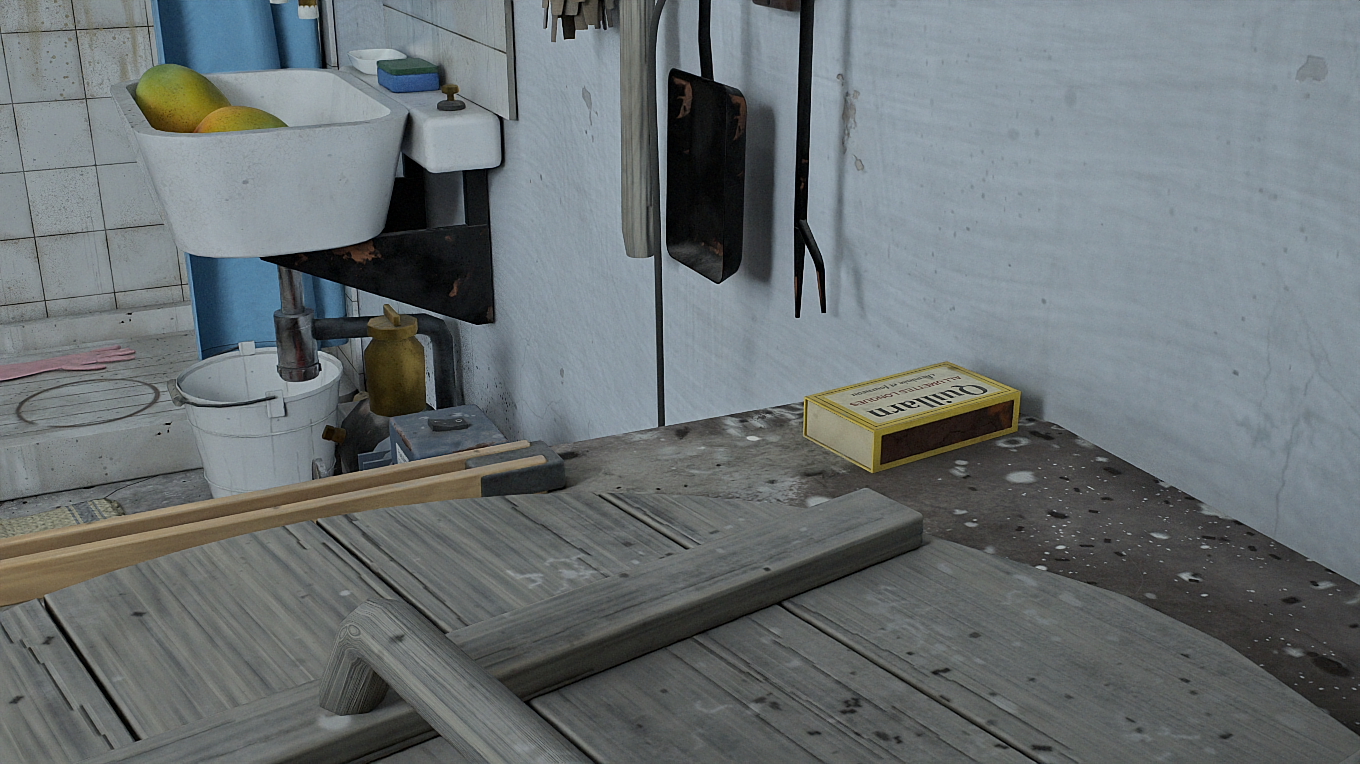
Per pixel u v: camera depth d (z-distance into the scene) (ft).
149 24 10.534
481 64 5.960
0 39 10.156
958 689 1.853
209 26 8.321
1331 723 1.782
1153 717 1.794
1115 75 2.634
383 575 2.146
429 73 6.382
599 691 1.849
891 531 2.165
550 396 5.918
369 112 6.266
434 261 6.254
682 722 1.784
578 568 2.161
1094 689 1.853
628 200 4.288
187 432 9.006
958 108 3.082
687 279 4.493
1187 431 2.594
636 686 1.860
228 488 8.155
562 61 5.200
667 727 1.774
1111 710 1.808
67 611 2.041
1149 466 2.696
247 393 8.686
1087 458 2.765
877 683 1.866
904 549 2.195
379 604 1.579
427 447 4.813
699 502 2.376
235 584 2.115
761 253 4.008
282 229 5.750
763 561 2.056
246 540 2.247
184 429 8.989
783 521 2.176
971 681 1.871
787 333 3.937
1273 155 2.329
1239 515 2.508
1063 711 1.806
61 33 10.308
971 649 1.945
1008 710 1.808
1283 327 2.361
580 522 2.306
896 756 1.718
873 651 1.940
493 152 5.926
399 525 2.296
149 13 10.511
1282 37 2.277
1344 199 2.215
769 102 3.830
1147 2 2.534
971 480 2.670
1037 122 2.852
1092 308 2.781
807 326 3.826
